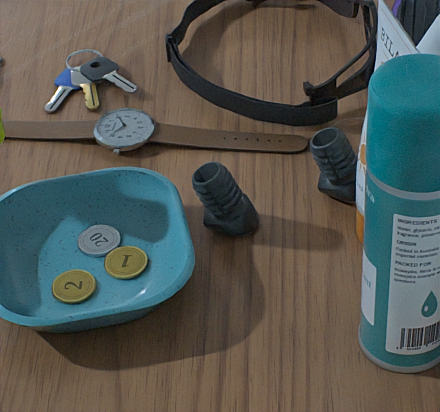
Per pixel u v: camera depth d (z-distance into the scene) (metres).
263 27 0.799
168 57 0.765
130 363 0.574
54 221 0.646
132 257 0.620
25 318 0.566
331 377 0.559
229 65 0.766
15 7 0.840
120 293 0.603
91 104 0.734
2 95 0.756
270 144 0.695
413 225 0.490
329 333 0.581
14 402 0.559
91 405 0.555
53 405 0.556
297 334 0.582
